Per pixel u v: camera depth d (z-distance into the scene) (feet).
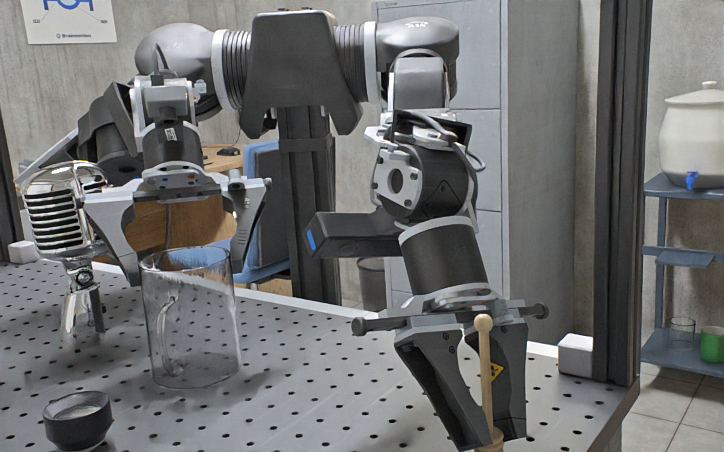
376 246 1.977
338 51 3.013
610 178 1.926
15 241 3.666
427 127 2.000
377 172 1.877
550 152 8.413
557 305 9.076
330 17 3.063
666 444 7.254
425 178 1.755
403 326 1.643
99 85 10.887
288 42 2.989
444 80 2.858
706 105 7.292
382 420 1.914
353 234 1.903
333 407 1.996
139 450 1.846
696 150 7.370
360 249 1.959
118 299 2.987
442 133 1.817
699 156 7.376
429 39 2.954
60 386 2.233
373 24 3.060
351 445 1.805
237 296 2.936
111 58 11.019
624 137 1.872
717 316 8.699
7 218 3.599
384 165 1.853
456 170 1.818
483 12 7.237
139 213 10.998
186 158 2.321
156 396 2.125
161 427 1.950
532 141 7.935
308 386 2.126
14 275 3.407
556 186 8.678
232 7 11.613
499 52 7.240
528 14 7.520
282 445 1.824
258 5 11.323
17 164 9.970
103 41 10.865
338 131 3.061
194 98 2.643
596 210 1.954
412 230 1.755
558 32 8.258
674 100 7.518
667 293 8.942
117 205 2.244
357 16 10.407
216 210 10.814
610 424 1.883
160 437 1.900
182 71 3.035
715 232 8.497
